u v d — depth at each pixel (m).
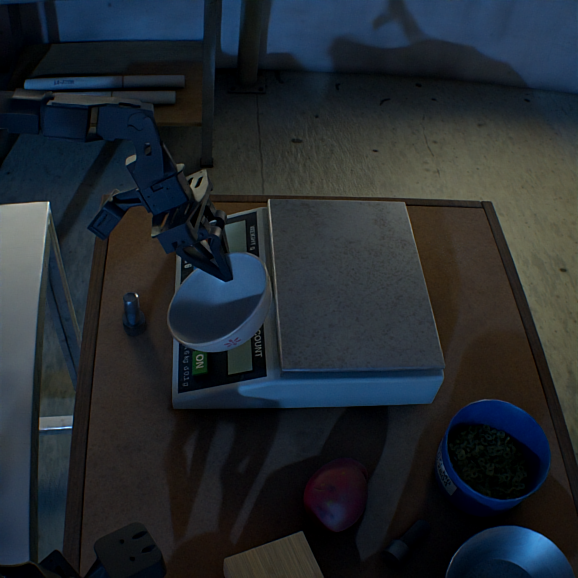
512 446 0.830
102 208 0.748
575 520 0.790
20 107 0.670
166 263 0.993
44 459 1.760
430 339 0.829
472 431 0.848
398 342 0.823
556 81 3.092
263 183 2.503
